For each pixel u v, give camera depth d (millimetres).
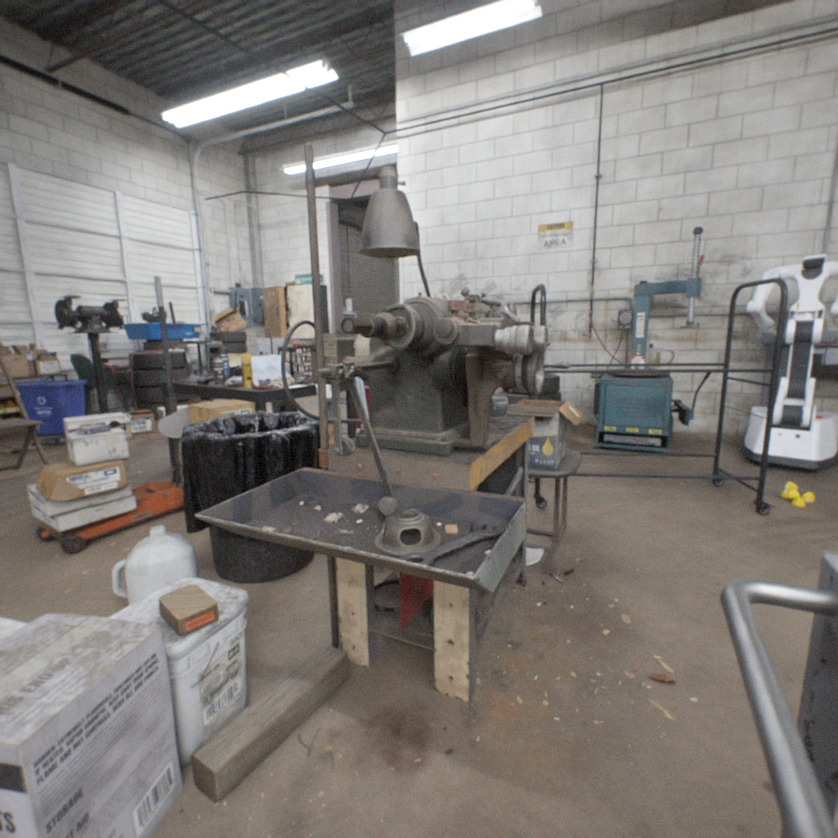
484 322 950
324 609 1707
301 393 3008
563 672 1373
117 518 2378
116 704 848
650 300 4518
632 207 4453
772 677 301
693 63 3988
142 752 916
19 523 2549
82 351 6266
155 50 6012
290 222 8636
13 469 3615
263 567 1877
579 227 4683
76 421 2378
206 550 2193
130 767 887
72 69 5980
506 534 923
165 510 2586
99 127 6309
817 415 3339
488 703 1262
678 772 1057
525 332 869
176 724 1063
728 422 4407
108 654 870
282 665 1420
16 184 5480
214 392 3041
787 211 3960
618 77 4325
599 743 1135
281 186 8589
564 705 1252
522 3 3716
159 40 5796
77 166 6100
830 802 431
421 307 1090
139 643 902
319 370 974
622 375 3962
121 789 868
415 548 991
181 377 5833
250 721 1108
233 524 979
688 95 4120
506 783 1038
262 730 1086
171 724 996
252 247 8860
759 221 4054
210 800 1009
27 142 5600
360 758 1104
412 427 1277
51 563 2088
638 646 1481
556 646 1487
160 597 1124
